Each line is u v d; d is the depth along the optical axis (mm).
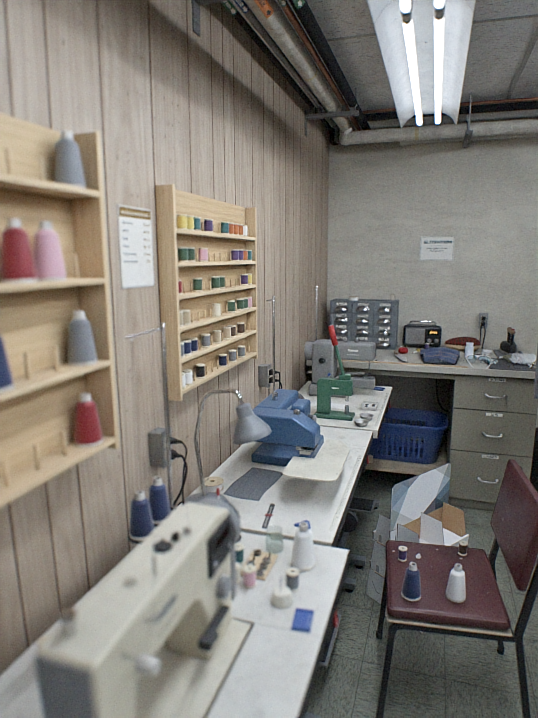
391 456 3322
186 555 836
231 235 1805
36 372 989
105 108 1174
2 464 882
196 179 1643
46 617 1076
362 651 1952
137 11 1268
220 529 956
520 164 3210
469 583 1653
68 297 1078
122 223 1263
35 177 966
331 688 1779
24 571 1009
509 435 2894
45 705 638
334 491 1663
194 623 945
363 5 1864
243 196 2048
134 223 1314
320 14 1935
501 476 2950
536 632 2030
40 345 1007
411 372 3009
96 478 1225
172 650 975
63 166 974
